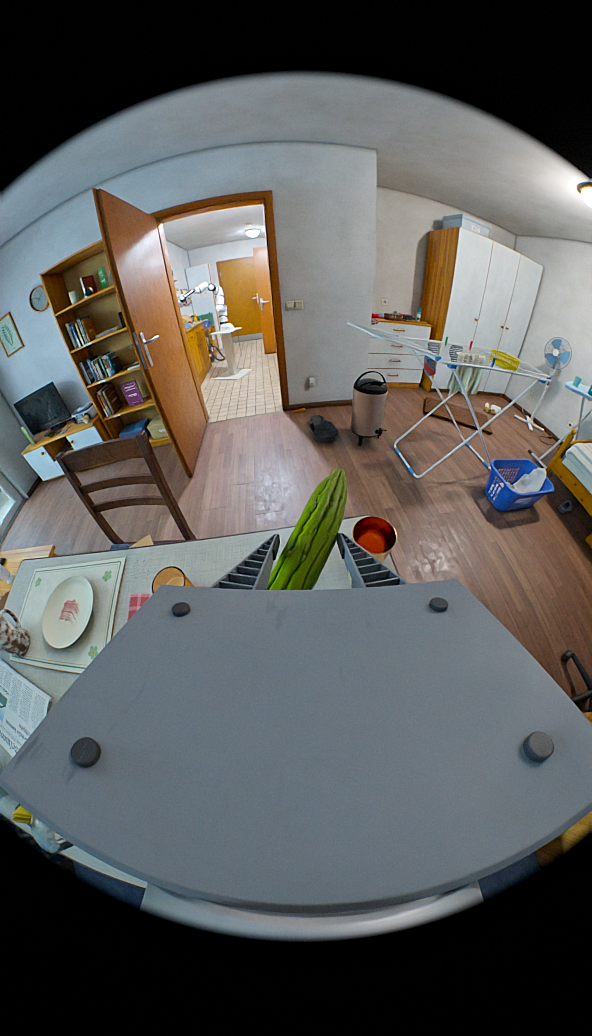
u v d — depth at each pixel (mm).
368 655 52
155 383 1240
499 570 1169
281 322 1751
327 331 1873
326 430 2142
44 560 501
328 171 791
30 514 1666
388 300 2282
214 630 61
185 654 51
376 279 2078
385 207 1392
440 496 1575
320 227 1166
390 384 2784
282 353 1970
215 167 671
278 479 1748
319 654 53
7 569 798
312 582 179
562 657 750
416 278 2051
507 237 1407
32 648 328
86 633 378
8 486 1588
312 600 76
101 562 500
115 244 598
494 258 1377
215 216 1859
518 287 1579
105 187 521
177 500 1662
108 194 384
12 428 1570
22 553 875
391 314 2114
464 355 1127
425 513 1485
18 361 1233
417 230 1576
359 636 58
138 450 629
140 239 783
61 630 368
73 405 1814
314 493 211
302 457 1903
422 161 635
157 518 1558
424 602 70
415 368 2609
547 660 775
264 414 2410
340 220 1124
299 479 1738
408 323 2159
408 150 545
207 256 3471
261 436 2135
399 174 900
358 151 639
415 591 76
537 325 1820
